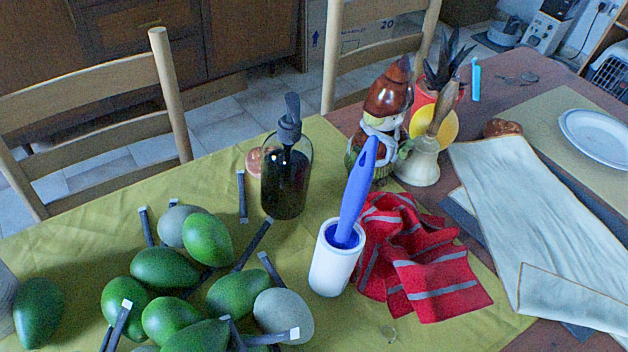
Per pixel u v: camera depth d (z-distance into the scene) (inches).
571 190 22.09
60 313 16.66
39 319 15.77
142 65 24.98
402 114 18.22
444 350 16.57
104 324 17.48
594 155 23.21
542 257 19.14
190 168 23.36
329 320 17.49
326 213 21.16
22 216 60.29
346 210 13.69
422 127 22.13
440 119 19.68
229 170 23.21
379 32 85.46
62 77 23.21
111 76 24.64
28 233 20.64
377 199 20.80
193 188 22.38
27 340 15.63
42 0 47.51
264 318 15.40
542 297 17.75
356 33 83.83
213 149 68.69
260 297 15.83
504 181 22.36
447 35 95.20
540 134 25.26
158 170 31.73
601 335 16.81
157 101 75.58
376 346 16.74
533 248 19.48
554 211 20.98
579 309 17.18
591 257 19.11
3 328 16.59
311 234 20.33
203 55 66.82
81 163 67.27
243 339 14.36
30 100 23.12
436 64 86.26
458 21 95.93
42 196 62.77
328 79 33.12
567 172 23.22
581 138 24.81
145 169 31.02
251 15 65.38
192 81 69.79
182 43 63.04
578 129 25.40
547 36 83.76
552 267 18.78
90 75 23.92
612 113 27.27
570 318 16.80
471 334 16.97
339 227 14.77
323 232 15.43
